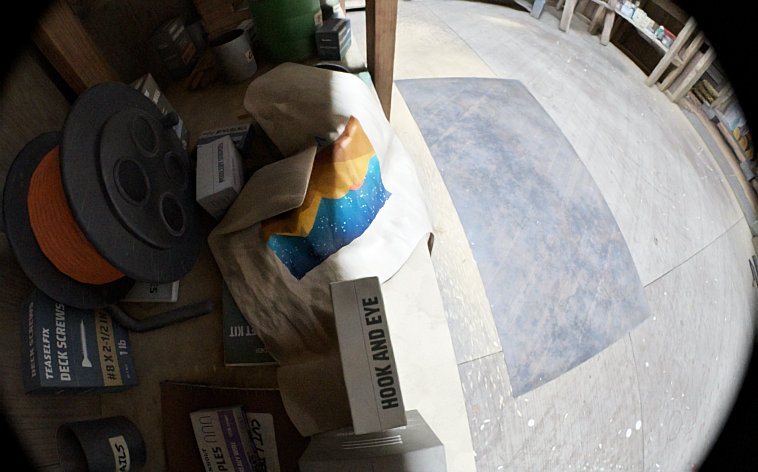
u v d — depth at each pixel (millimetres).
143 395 235
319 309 262
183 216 240
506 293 453
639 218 518
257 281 272
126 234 155
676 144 684
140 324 254
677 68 691
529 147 595
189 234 261
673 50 584
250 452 199
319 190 265
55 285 133
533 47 877
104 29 274
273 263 272
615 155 610
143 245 175
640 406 332
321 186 265
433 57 773
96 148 125
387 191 332
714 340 343
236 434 199
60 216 120
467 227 510
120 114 148
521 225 507
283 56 461
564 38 999
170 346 262
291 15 375
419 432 168
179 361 256
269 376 253
